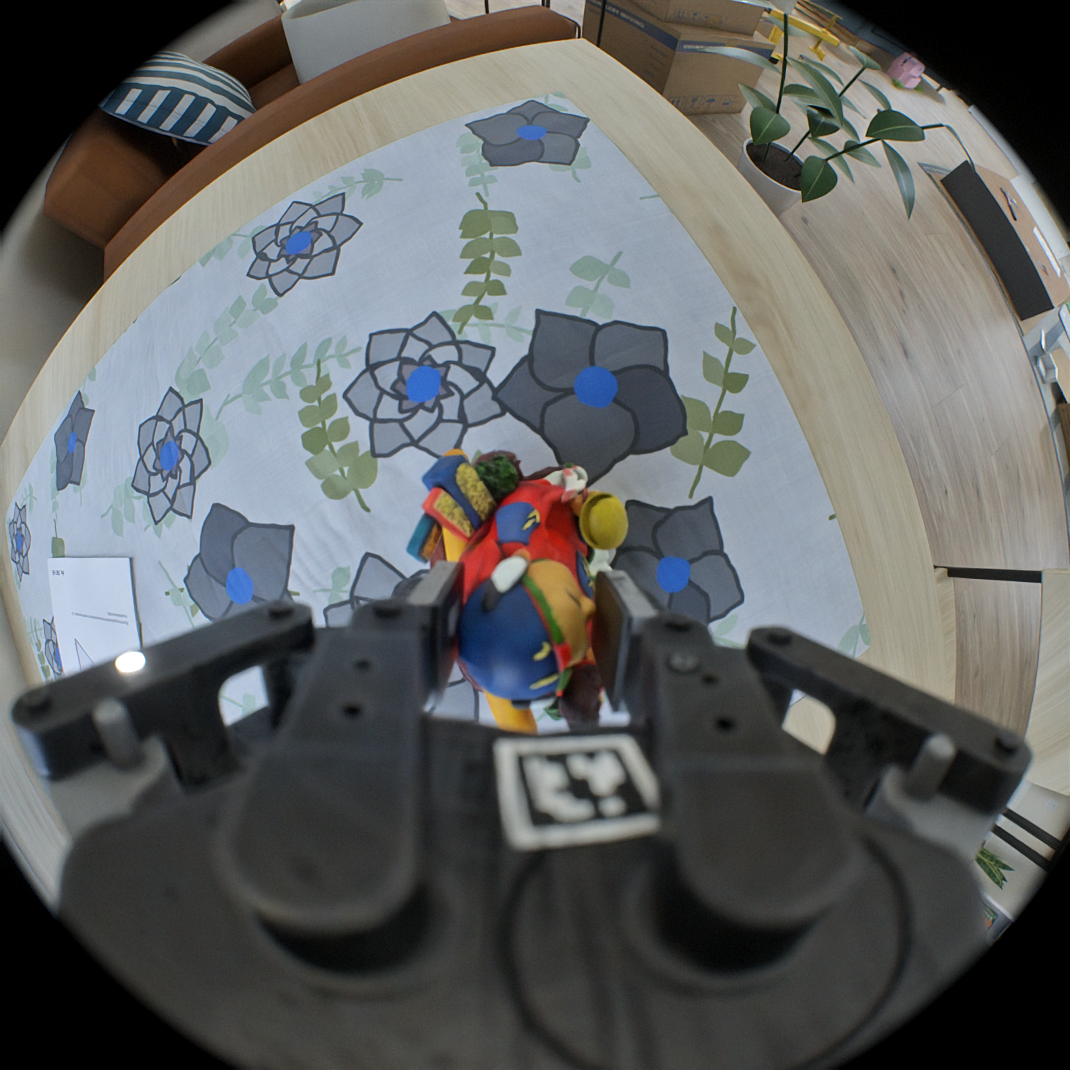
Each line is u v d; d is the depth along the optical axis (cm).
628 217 18.6
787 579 19.2
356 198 18.4
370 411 18.8
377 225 18.5
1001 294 91.6
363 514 19.0
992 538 95.2
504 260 18.6
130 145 23.6
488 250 18.6
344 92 33.4
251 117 31.0
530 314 18.7
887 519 19.2
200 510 18.9
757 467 19.0
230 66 35.2
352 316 18.7
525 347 18.8
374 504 19.0
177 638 5.1
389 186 18.4
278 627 6.1
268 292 18.5
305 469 18.9
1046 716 25.7
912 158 89.4
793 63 33.9
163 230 18.2
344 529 19.0
